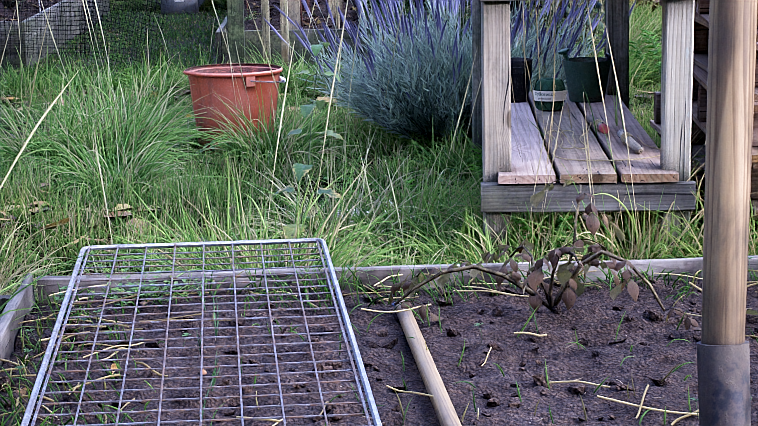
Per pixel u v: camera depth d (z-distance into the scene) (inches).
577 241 121.70
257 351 117.39
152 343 116.79
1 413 103.58
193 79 219.65
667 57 147.26
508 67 147.76
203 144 221.59
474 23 196.68
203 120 220.26
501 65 147.75
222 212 173.64
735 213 53.09
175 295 130.61
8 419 101.77
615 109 186.30
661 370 108.97
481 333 115.37
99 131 209.36
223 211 173.37
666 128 148.30
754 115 154.05
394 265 138.45
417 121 219.24
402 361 109.68
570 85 192.12
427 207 152.65
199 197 181.69
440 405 99.21
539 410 102.55
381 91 208.08
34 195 179.00
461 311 126.26
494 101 148.31
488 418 101.02
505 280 133.13
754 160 150.55
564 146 162.33
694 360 111.86
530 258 125.64
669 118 148.14
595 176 147.57
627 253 145.60
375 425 85.43
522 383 108.20
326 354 114.14
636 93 268.09
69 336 116.35
